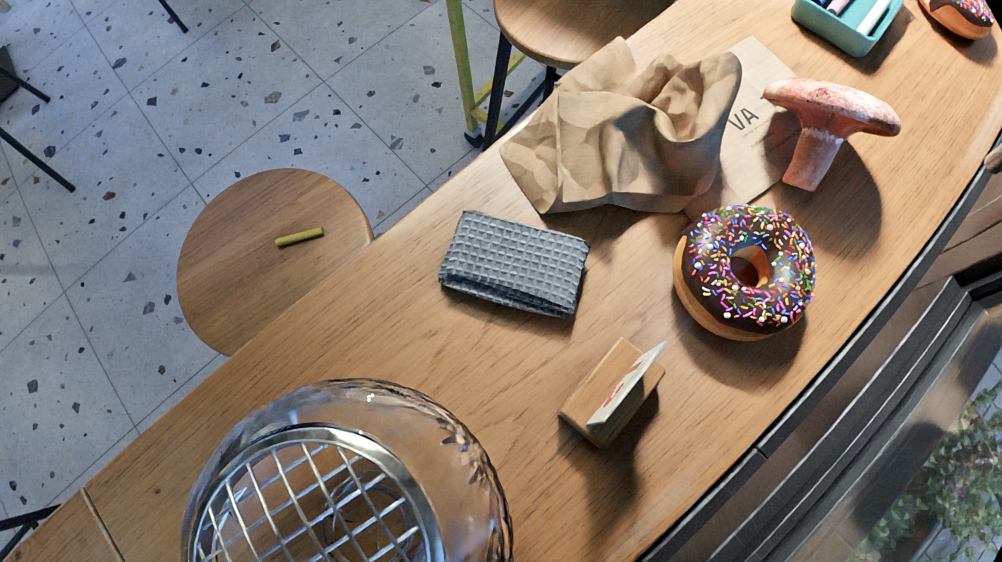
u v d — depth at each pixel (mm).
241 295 756
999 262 261
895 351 289
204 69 1868
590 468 353
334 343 397
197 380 1502
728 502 310
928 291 313
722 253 341
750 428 351
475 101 1465
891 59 430
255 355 400
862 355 327
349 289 409
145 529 366
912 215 385
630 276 391
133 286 1618
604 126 372
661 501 342
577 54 831
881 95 420
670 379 366
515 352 382
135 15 2014
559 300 366
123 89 1887
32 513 1137
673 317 379
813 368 358
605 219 407
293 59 1835
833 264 379
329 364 392
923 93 417
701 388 362
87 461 1456
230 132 1763
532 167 414
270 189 807
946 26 427
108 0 2072
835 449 277
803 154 375
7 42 2096
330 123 1732
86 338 1579
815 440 283
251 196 806
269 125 1754
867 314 366
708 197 401
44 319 1616
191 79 1860
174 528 364
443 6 1845
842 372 355
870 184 396
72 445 1475
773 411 352
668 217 403
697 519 337
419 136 1683
